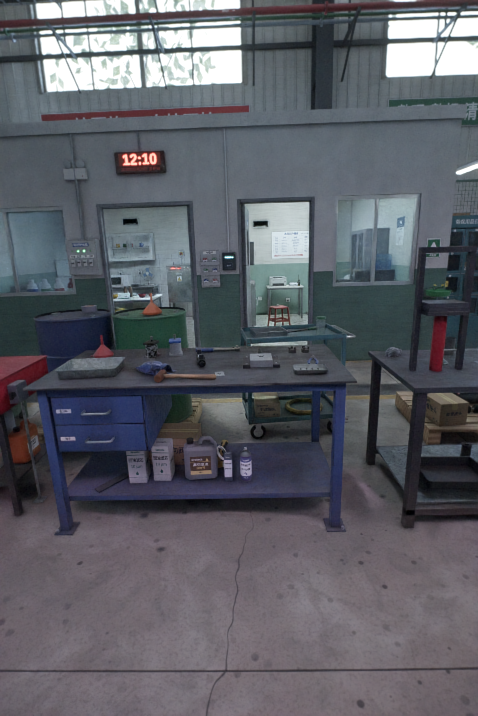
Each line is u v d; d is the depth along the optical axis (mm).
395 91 8078
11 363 2351
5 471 2140
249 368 2025
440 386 1812
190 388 1844
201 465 2151
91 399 1870
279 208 8605
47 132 4465
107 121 4425
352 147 4478
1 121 8344
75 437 1924
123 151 4531
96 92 8180
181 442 2305
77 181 4624
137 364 2168
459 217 5046
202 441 2203
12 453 2374
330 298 4929
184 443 2305
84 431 1915
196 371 2002
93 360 2136
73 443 1933
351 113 4361
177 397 3008
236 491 2066
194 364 2132
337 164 4527
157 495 2056
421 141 4448
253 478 2181
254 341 2788
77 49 8079
